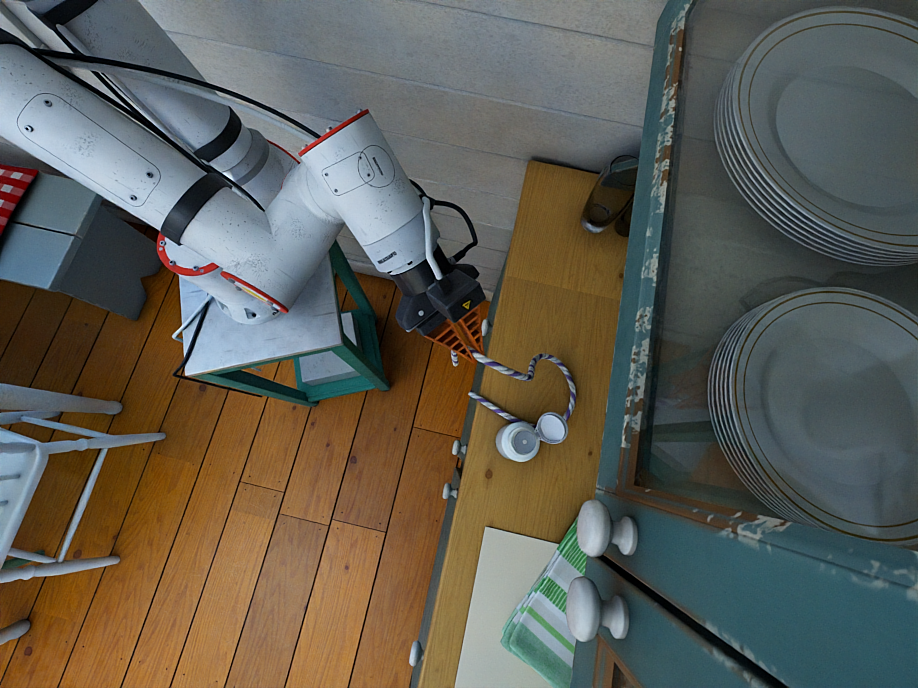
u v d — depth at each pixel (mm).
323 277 850
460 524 658
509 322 742
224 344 811
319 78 768
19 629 1317
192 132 563
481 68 672
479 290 407
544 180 816
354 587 1401
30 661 1330
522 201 804
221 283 667
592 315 749
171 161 403
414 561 1425
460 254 484
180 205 401
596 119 719
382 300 1657
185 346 809
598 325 744
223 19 693
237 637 1358
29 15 780
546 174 820
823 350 345
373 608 1387
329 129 369
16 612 1364
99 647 1343
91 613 1367
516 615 613
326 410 1545
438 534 1447
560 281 764
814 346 345
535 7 563
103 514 1442
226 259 434
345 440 1520
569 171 823
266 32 699
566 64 632
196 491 1467
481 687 602
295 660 1345
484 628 621
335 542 1434
